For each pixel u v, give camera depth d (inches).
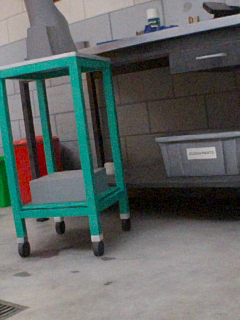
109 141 127.20
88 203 75.65
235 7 84.85
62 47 79.22
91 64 78.84
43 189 81.14
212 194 111.09
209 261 67.10
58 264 75.02
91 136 130.68
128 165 124.74
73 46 80.74
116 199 85.04
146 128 119.35
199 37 78.32
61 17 79.71
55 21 78.90
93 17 123.51
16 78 82.36
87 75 124.35
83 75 128.80
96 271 69.40
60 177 81.95
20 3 139.25
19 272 72.96
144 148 120.69
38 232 98.97
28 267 75.12
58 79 134.65
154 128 117.88
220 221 88.82
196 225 88.40
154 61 112.19
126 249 78.88
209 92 107.13
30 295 62.31
